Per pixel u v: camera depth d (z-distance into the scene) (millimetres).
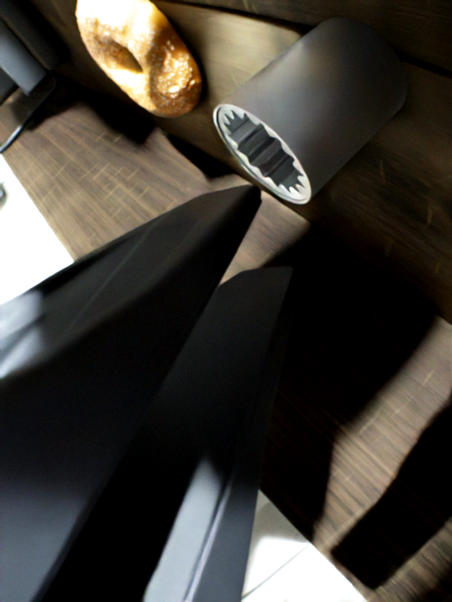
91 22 158
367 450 185
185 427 55
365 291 217
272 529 222
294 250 241
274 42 121
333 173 98
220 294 72
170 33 155
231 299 69
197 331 67
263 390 55
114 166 333
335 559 168
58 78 417
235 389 55
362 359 203
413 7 72
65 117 406
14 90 344
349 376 202
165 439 55
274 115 83
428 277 178
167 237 52
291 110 83
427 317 199
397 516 167
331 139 88
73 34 278
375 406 192
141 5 146
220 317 67
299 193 105
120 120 360
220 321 66
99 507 51
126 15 147
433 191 124
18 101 483
